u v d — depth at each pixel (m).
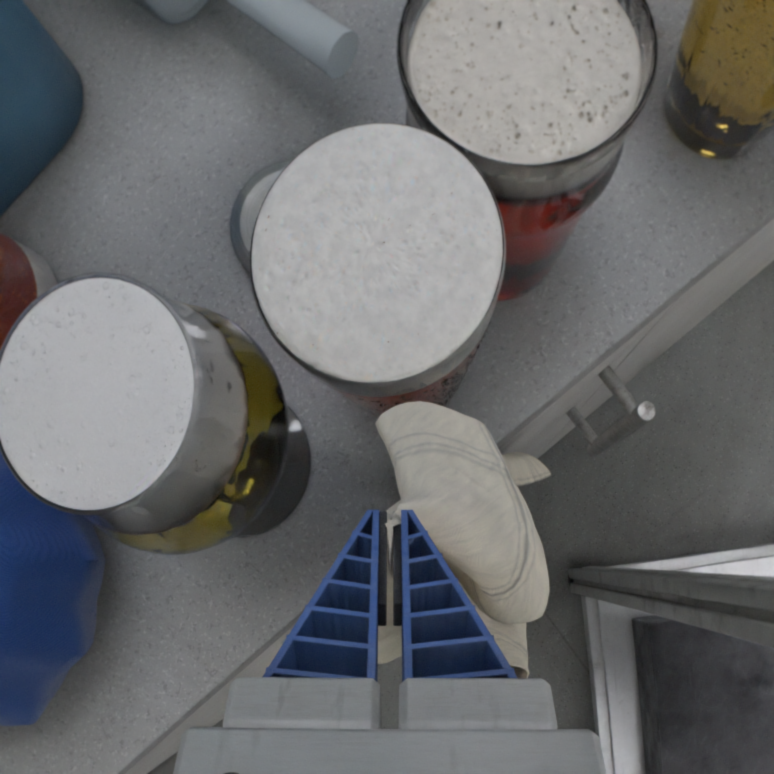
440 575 0.161
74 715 0.407
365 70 0.348
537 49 0.210
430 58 0.215
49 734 0.410
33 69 0.315
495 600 0.214
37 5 0.363
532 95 0.212
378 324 0.214
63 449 0.214
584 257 0.347
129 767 0.431
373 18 0.344
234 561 0.385
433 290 0.211
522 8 0.210
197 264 0.370
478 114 0.216
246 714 0.124
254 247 0.218
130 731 0.403
